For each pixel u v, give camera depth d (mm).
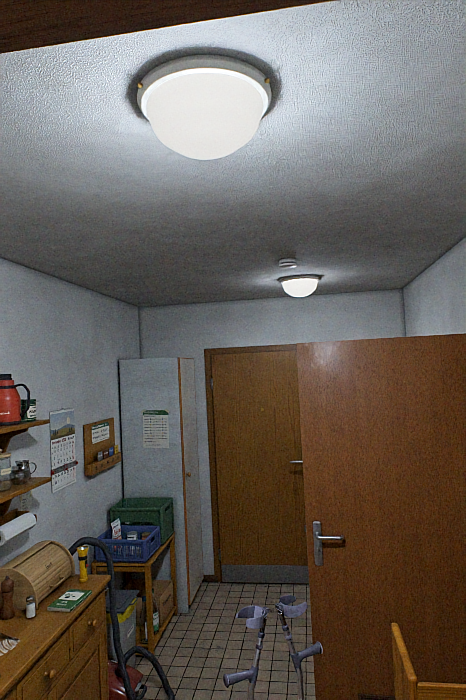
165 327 4508
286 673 2994
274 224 2152
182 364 3969
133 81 1057
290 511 4246
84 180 1574
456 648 2366
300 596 3994
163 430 3888
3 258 2518
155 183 1626
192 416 4210
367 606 2449
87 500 3314
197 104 1011
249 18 884
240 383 4355
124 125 1241
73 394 3200
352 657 2454
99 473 3524
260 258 2798
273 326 4357
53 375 2961
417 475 2427
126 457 3927
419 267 3291
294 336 4325
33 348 2760
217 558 4345
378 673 2428
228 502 4331
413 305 3822
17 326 2618
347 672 2456
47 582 2252
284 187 1718
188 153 1137
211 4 162
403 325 4187
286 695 2794
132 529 3551
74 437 3170
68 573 2438
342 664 2461
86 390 3390
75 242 2286
